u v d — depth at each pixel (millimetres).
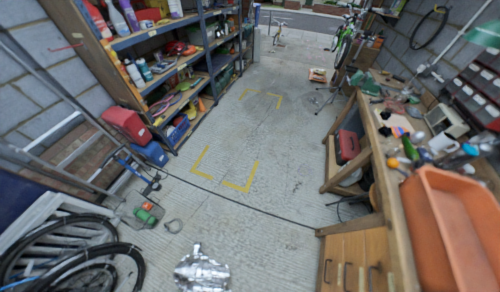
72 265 607
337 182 1181
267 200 1414
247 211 1345
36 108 747
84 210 984
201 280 823
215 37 1901
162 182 1504
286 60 3626
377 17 2168
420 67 1073
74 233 952
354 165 957
